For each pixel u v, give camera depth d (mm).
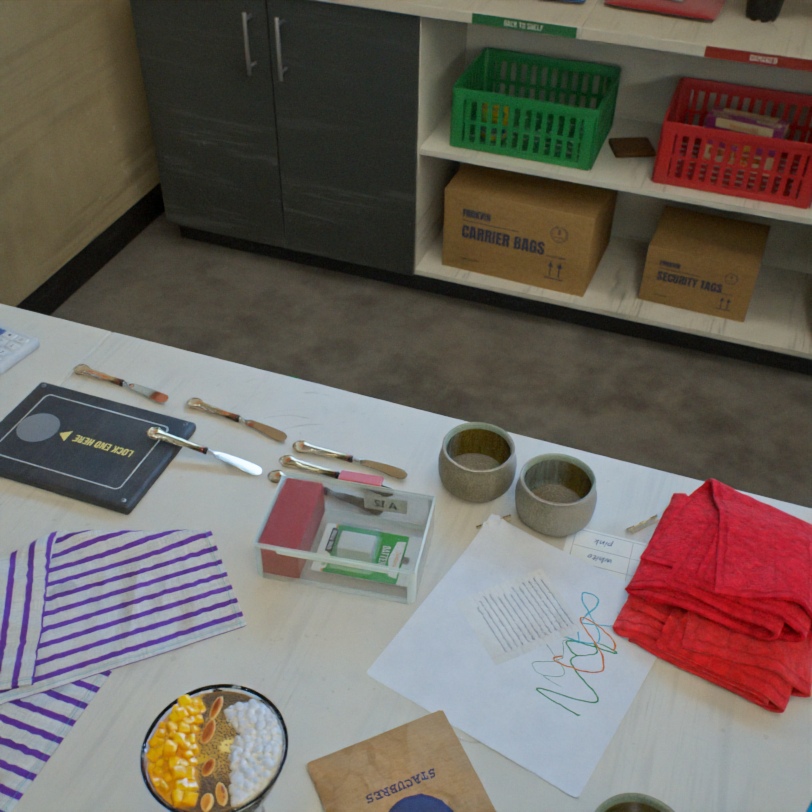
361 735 944
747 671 972
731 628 1004
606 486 1195
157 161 3081
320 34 2625
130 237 3301
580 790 904
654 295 2882
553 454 1153
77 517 1148
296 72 2719
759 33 2345
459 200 2870
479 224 2894
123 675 990
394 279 3129
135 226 3314
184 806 719
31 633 1019
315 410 1293
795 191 2516
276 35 2623
